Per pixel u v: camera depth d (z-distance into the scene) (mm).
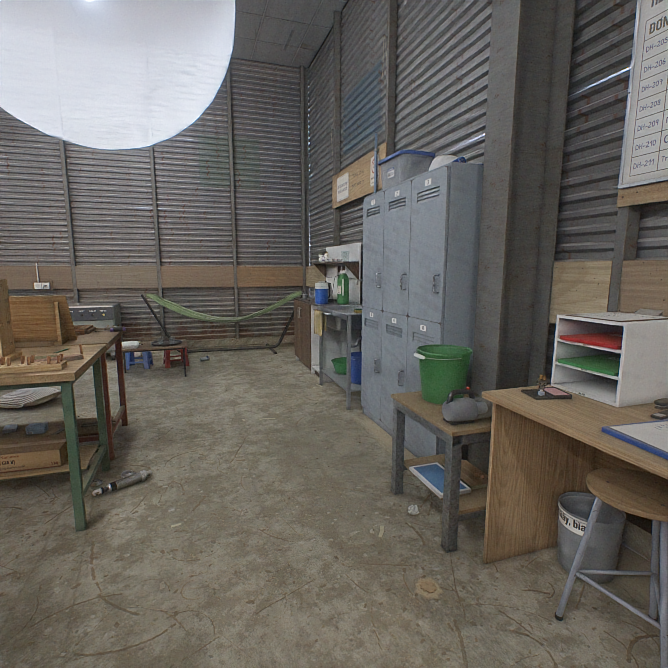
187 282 6455
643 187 1750
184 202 6366
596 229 2062
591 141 2064
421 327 2622
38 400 3758
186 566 1781
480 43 2821
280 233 6882
